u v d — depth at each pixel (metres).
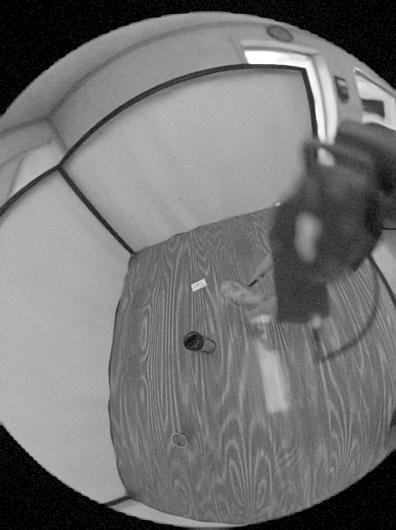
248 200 0.626
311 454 0.114
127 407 0.330
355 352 0.236
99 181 0.458
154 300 0.561
